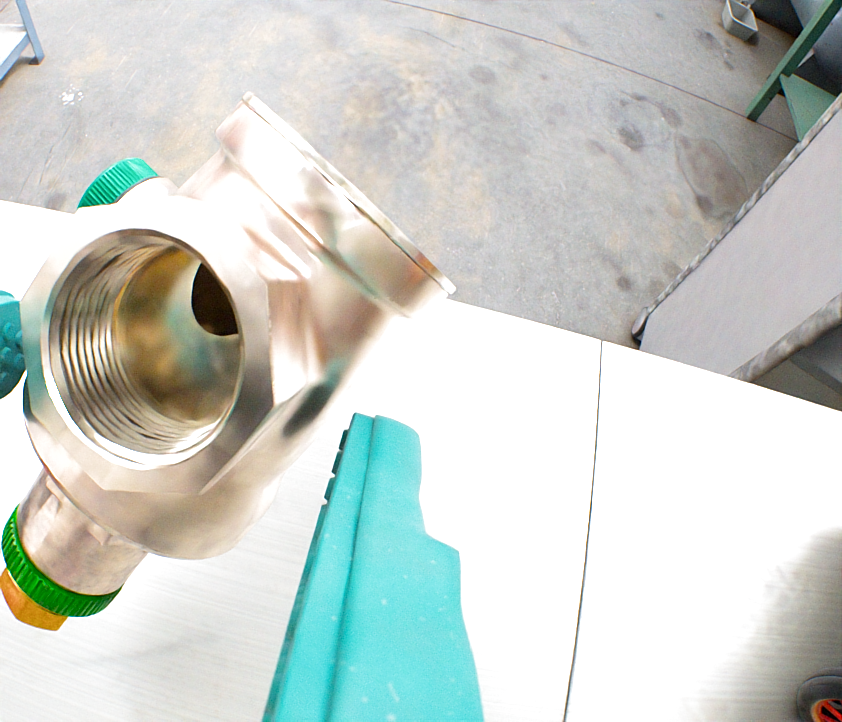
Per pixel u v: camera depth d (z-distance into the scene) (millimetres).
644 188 1479
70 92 1358
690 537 177
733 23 1880
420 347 190
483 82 1549
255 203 75
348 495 62
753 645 165
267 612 153
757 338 678
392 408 181
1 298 82
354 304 81
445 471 175
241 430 62
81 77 1383
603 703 154
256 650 148
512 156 1447
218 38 1494
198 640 147
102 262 66
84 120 1324
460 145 1436
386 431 82
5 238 185
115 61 1419
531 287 1297
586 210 1413
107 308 74
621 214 1427
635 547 174
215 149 1332
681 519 179
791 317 611
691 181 1525
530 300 1283
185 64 1438
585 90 1606
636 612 166
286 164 72
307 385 81
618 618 164
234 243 60
